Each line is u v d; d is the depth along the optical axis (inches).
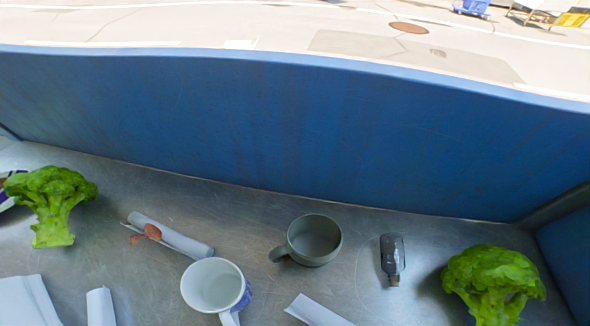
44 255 15.32
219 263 13.46
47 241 14.13
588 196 13.27
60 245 14.81
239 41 87.40
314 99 12.33
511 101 9.92
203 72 12.17
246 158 17.37
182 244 15.95
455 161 13.72
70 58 12.71
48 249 15.65
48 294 13.59
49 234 14.41
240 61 11.33
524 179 13.65
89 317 12.11
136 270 15.20
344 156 15.27
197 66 11.92
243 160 17.64
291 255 15.03
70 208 16.44
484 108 10.57
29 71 14.31
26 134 22.56
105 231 17.08
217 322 13.29
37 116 18.99
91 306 12.46
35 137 22.66
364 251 17.06
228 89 12.80
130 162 21.80
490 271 11.07
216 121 14.94
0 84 16.16
